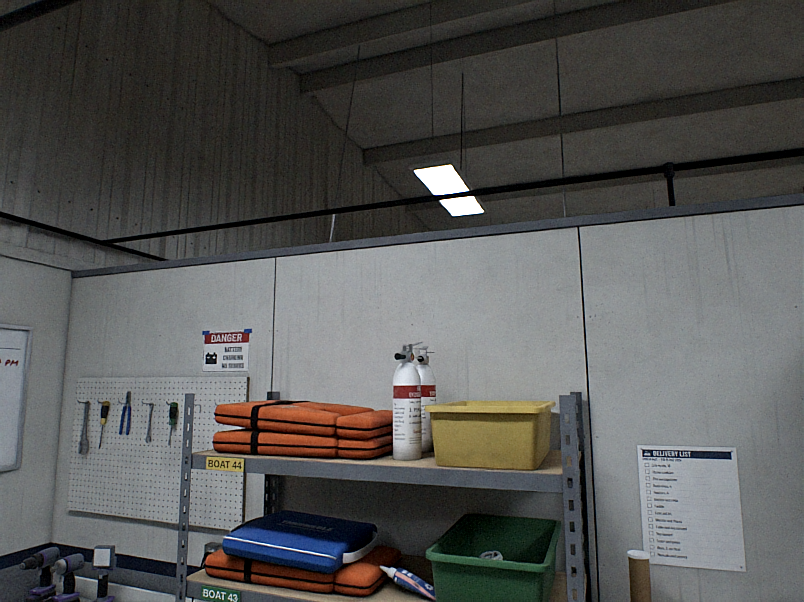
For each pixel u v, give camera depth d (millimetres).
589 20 4166
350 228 6009
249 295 2331
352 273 2166
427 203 7698
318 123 5441
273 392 2185
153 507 2319
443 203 4495
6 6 2498
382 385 2049
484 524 1790
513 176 6935
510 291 1927
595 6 4165
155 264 2543
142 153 3252
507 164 6576
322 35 4455
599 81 4954
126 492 2385
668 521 1641
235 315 2342
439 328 2001
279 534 1645
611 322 1790
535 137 5728
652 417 1703
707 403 1654
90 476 2475
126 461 2418
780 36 4280
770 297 1634
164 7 3488
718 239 1710
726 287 1681
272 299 2285
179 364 2414
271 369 2236
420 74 4975
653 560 1640
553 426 1807
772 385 1598
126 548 2372
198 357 2381
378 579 1550
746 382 1624
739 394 1626
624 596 1656
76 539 2485
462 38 4541
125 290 2600
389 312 2083
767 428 1586
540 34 4295
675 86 5032
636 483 1692
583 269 1847
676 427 1675
